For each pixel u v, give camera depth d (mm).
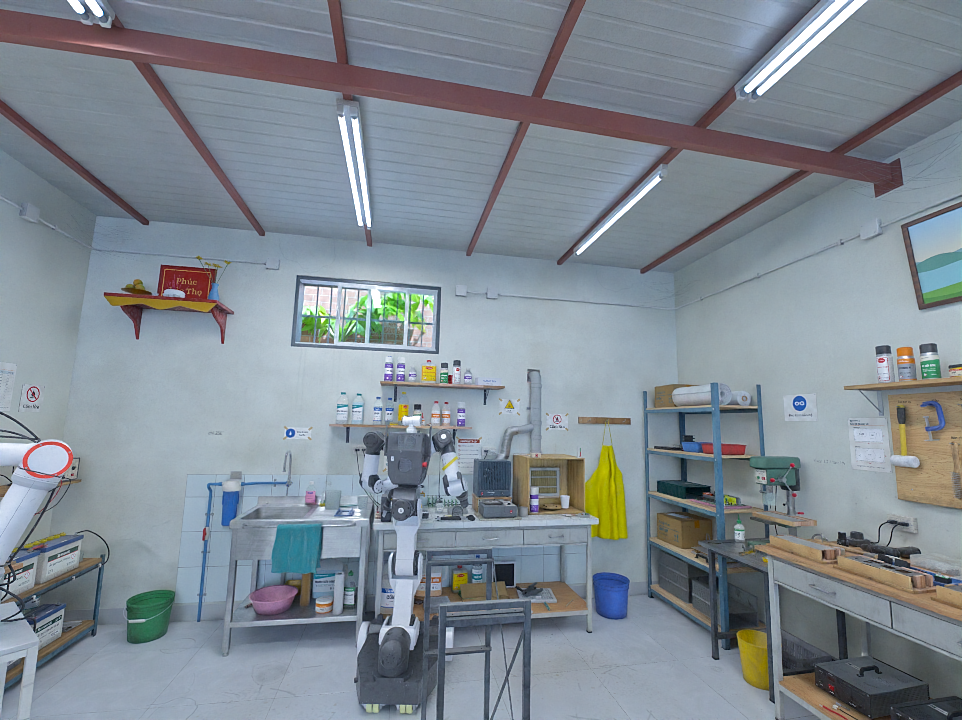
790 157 2175
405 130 2224
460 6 1545
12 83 1929
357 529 2808
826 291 2656
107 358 3130
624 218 3117
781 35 1622
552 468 3538
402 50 1737
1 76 1888
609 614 3231
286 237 3500
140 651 2605
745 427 3234
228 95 1997
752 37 1634
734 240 3429
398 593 2478
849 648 2407
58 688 2216
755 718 2129
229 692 2244
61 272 2926
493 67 1813
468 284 3759
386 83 1783
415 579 2516
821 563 1963
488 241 3569
